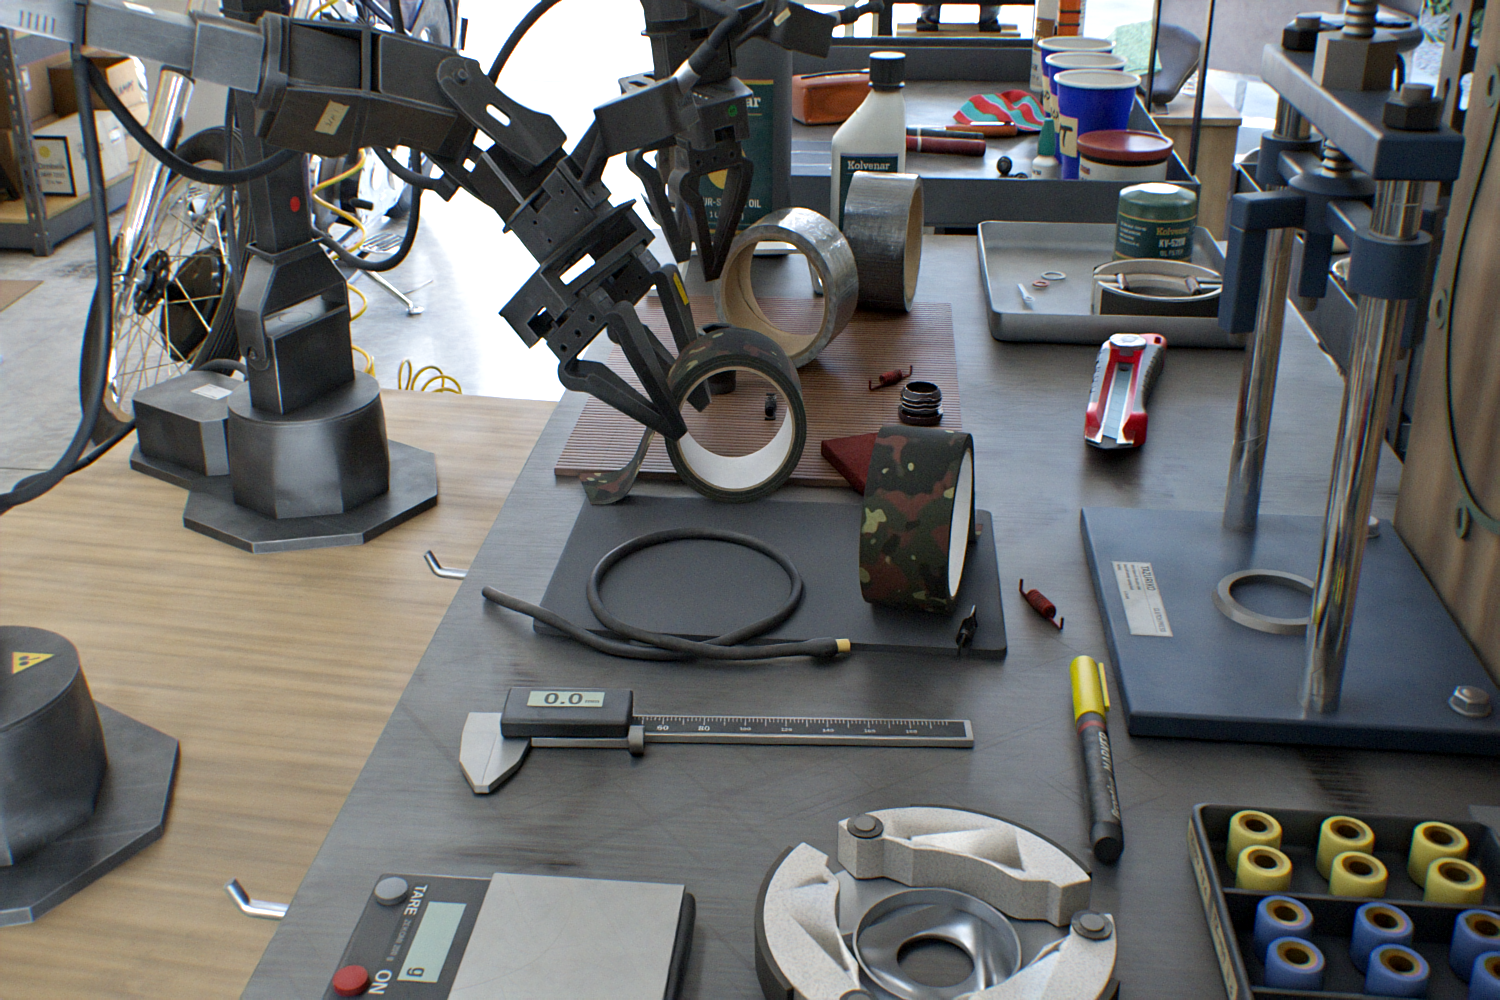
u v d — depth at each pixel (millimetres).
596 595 788
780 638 762
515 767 667
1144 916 586
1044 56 1771
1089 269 1318
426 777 665
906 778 665
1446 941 568
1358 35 667
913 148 1741
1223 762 676
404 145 876
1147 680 711
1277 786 660
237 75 802
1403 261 606
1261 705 693
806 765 673
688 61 827
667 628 771
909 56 2151
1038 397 1061
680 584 812
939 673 741
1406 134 589
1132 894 598
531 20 875
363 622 1109
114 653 1071
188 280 3249
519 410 1470
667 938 549
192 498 1272
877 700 720
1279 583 794
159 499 1293
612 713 685
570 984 528
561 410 1041
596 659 753
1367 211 664
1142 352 1077
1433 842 591
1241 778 666
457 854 619
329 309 1262
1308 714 686
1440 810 646
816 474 937
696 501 903
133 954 802
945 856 585
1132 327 1144
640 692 726
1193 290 1183
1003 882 576
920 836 592
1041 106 1942
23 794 848
